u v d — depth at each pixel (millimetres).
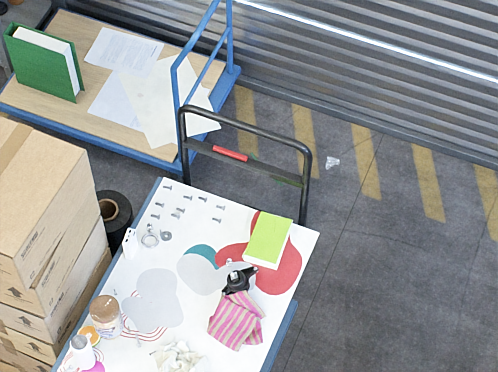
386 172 4236
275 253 3261
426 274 3978
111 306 2957
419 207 4144
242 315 3146
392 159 4271
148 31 4468
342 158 4273
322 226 4093
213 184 4200
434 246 4046
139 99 4205
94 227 3164
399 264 4001
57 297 3044
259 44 4227
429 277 3971
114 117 4155
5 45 4285
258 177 4219
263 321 3176
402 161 4266
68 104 4192
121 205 3549
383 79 4094
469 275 3976
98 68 4295
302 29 4036
